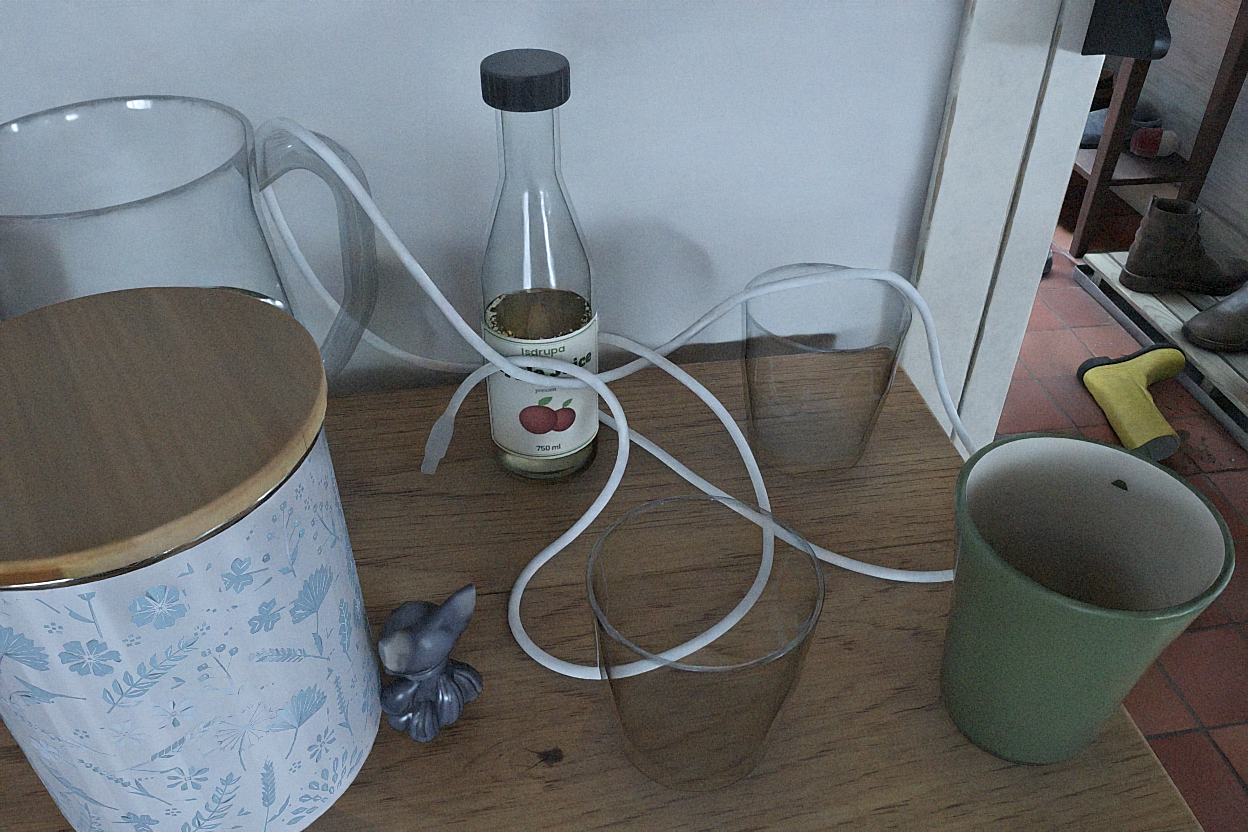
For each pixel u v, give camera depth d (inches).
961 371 25.01
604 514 18.95
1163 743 51.17
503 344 17.43
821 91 20.45
